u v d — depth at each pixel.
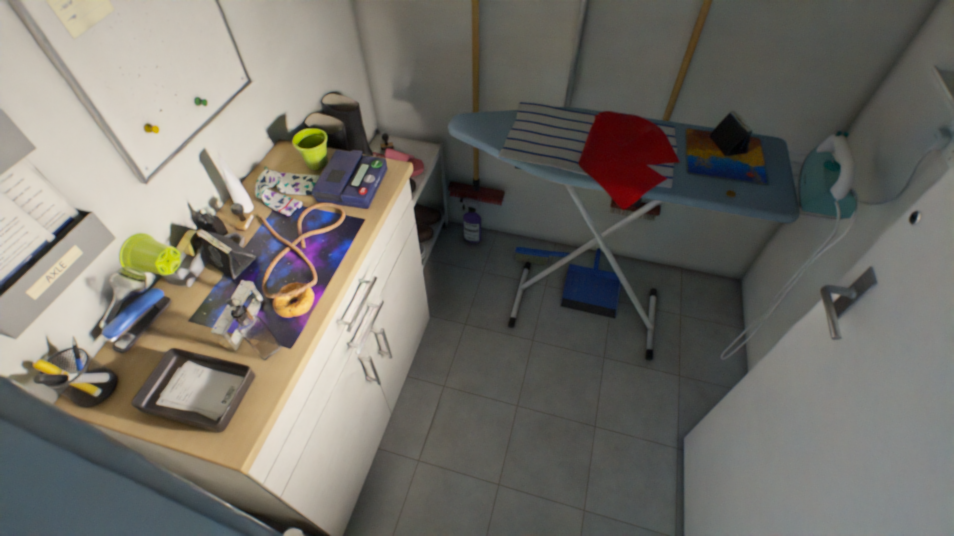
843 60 1.437
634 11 1.495
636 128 1.511
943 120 1.163
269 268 1.150
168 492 0.242
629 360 1.986
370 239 1.222
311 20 1.514
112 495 0.201
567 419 1.837
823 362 1.008
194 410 0.939
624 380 1.932
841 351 0.955
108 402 0.958
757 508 1.154
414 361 1.998
